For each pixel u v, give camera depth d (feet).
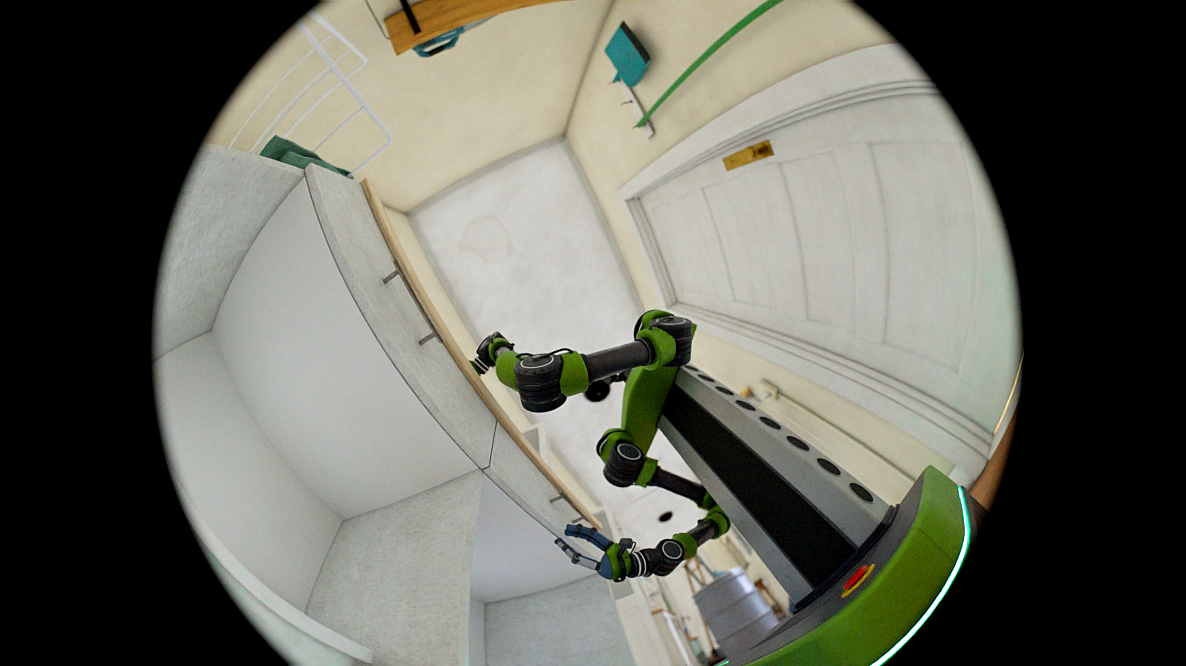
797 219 2.109
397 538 0.955
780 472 1.308
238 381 0.715
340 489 1.151
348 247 0.872
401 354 1.057
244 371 0.728
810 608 0.522
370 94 1.496
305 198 0.651
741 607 4.142
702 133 2.253
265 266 0.657
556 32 1.932
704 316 4.939
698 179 3.207
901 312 1.281
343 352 0.946
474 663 1.134
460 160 4.710
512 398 7.952
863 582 0.247
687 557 1.500
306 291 0.799
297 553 0.645
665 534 13.566
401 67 1.404
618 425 9.550
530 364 1.556
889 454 1.494
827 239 1.861
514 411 7.485
